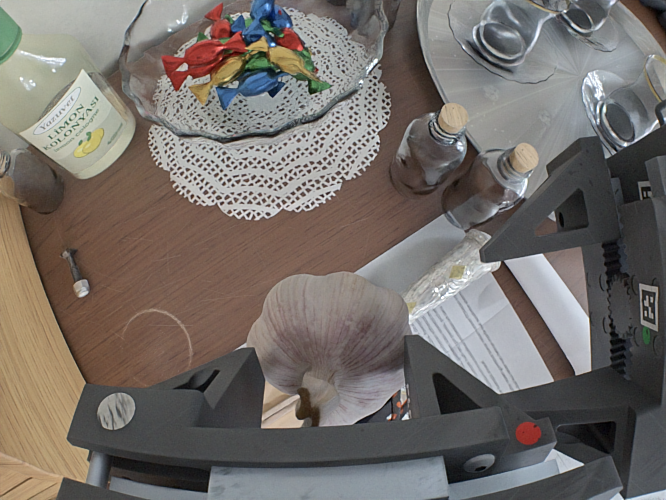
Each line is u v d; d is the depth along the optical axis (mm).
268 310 129
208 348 278
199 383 100
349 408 128
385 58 323
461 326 291
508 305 296
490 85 321
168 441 65
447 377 104
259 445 65
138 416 70
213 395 87
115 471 70
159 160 296
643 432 79
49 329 249
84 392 74
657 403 79
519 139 315
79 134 230
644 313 91
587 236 106
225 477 62
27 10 193
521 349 291
